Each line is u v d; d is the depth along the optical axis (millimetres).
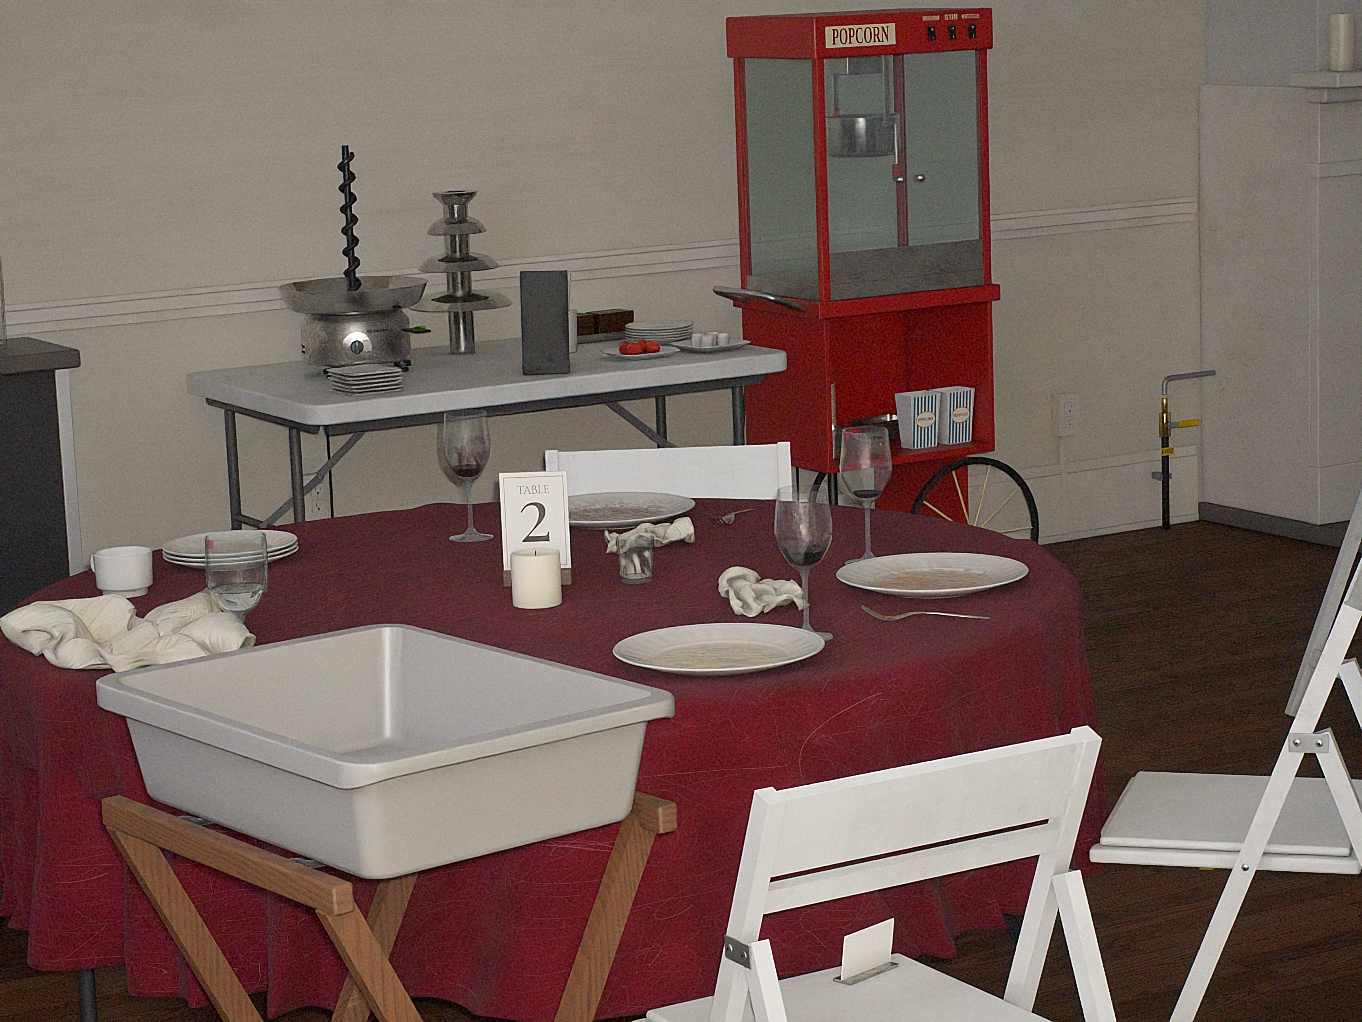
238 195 7399
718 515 5075
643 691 3188
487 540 4935
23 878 4244
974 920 4056
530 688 3339
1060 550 8645
